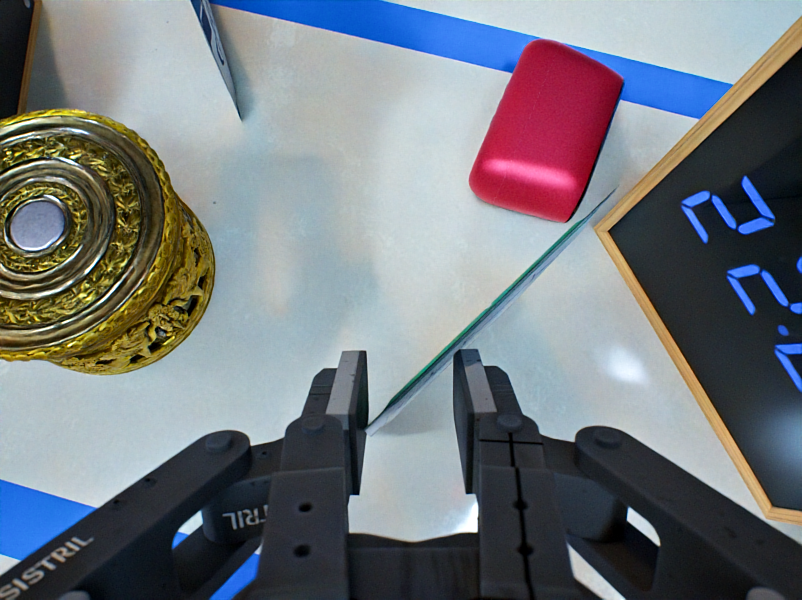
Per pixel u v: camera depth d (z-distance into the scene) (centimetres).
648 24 30.6
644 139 28.5
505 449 10.6
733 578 7.9
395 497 23.4
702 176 19.2
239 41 29.5
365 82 29.0
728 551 8.0
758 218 17.7
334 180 27.4
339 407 12.4
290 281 25.9
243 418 24.1
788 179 16.1
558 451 11.3
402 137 28.1
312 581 7.1
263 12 30.0
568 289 26.2
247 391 24.4
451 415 24.4
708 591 8.3
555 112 24.6
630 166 28.1
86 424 23.8
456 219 27.0
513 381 24.9
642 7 30.9
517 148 24.1
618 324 25.8
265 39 29.5
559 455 11.2
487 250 26.6
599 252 26.7
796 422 19.9
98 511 9.2
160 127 27.9
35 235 19.5
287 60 29.2
